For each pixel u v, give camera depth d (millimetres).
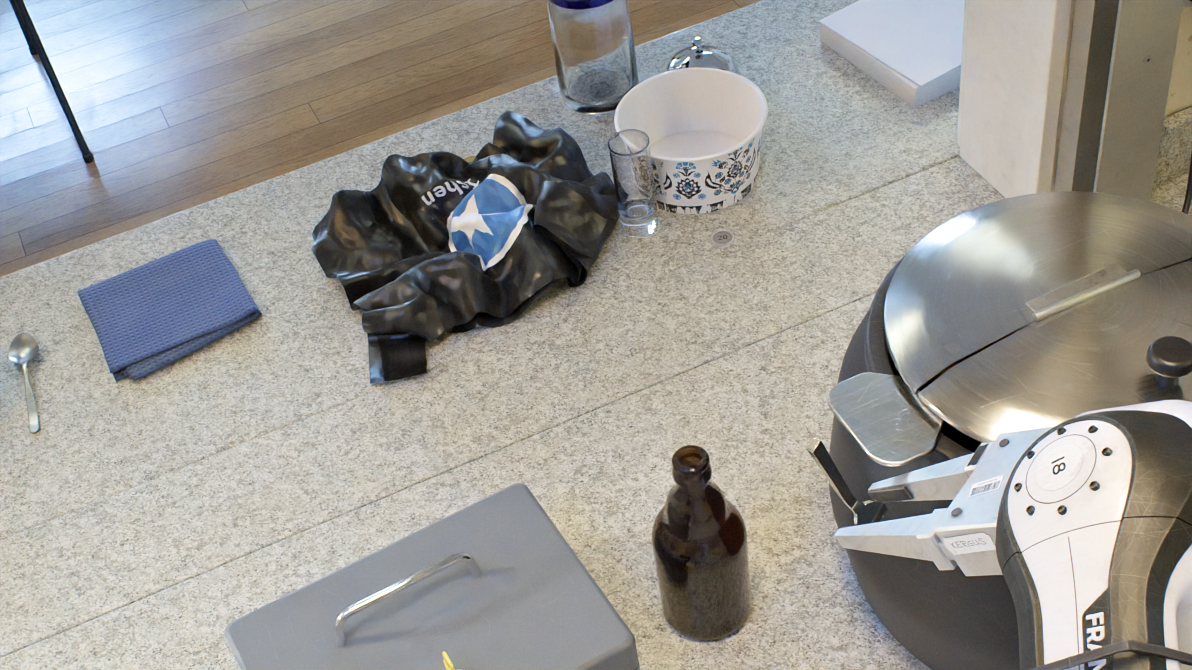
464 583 1169
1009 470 895
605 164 1645
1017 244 1085
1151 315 1020
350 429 1420
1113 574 644
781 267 1505
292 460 1401
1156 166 1504
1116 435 680
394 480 1371
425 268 1499
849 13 1738
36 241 3130
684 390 1407
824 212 1553
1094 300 1034
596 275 1527
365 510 1351
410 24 3526
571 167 1599
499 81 3333
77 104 3453
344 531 1337
